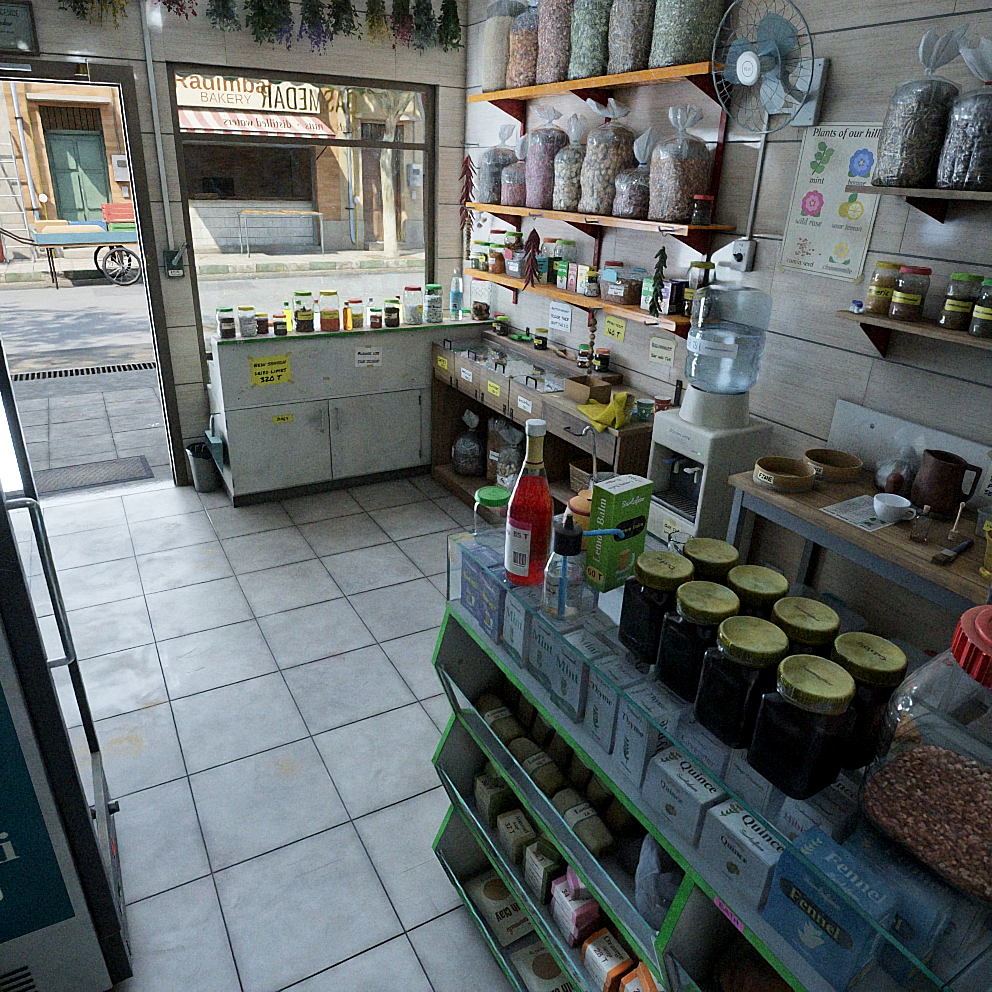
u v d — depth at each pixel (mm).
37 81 3310
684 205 2712
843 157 2313
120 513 3949
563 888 1459
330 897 1900
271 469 4035
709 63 2409
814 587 2717
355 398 4126
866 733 889
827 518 2056
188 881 1924
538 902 1539
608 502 1236
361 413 4179
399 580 3408
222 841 2046
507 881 1583
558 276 3491
